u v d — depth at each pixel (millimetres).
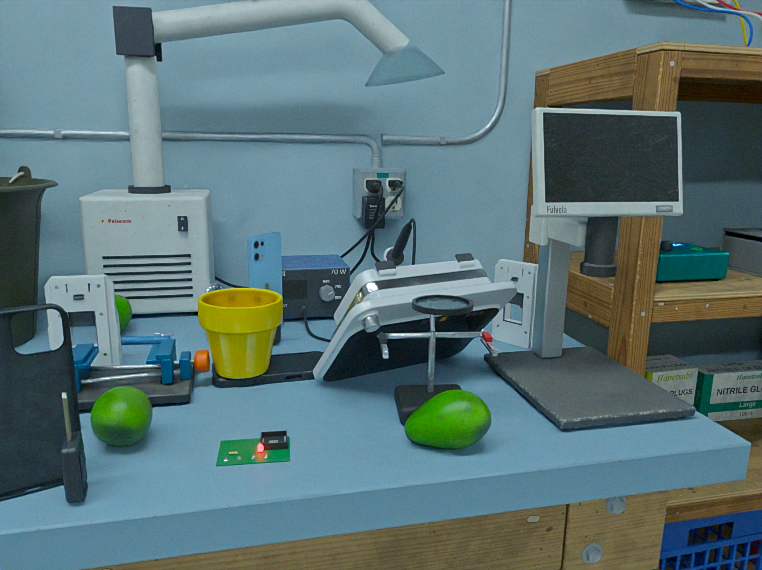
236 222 1251
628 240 1024
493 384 784
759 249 1178
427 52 1265
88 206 981
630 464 606
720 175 1500
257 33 1180
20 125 1121
